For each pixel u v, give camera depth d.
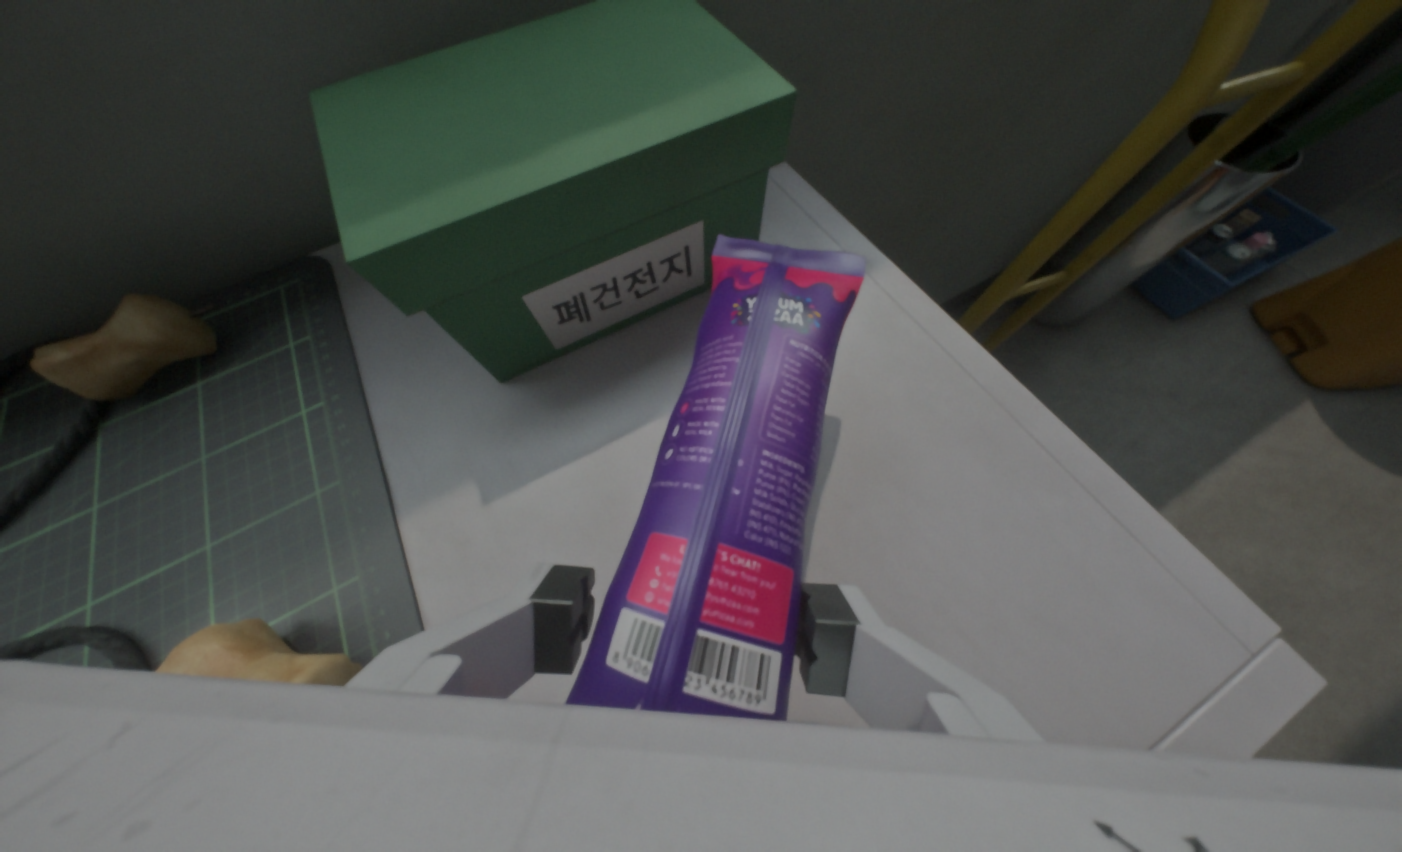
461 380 0.206
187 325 0.200
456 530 0.175
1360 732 0.785
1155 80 0.674
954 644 0.150
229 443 0.195
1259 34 0.738
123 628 0.163
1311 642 0.847
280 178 0.223
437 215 0.125
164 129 0.189
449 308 0.153
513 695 0.150
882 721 0.073
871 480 0.176
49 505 0.187
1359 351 0.988
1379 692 0.809
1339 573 0.896
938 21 0.359
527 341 0.187
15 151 0.173
